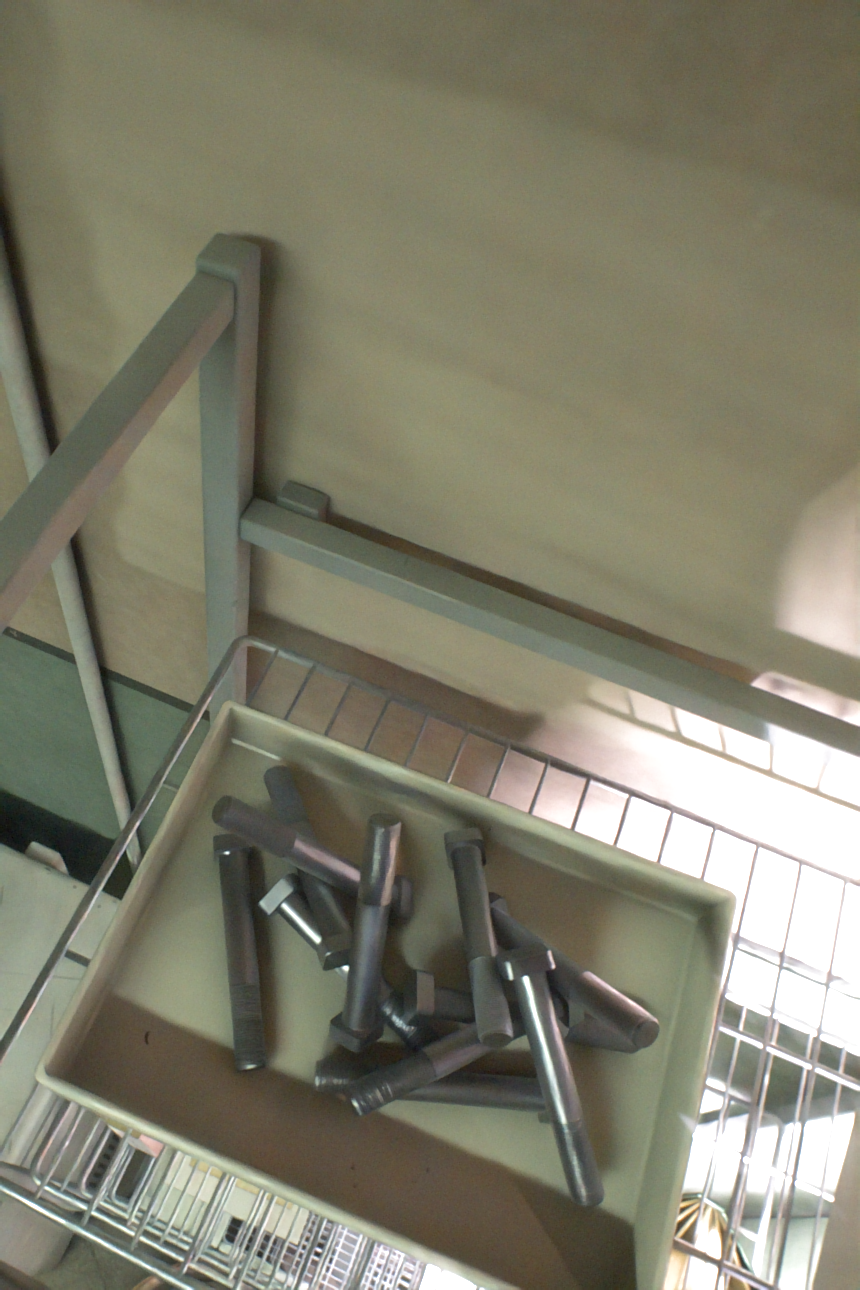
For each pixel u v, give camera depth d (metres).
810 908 0.758
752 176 0.357
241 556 0.635
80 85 0.444
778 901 0.770
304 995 0.574
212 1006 0.569
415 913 0.601
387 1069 0.513
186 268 0.505
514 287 0.435
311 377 0.529
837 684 0.549
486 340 0.464
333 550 0.585
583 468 0.502
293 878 0.581
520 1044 0.565
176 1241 0.985
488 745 0.765
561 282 0.423
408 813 0.634
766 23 0.319
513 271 0.429
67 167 0.485
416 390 0.507
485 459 0.524
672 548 0.519
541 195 0.396
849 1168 0.533
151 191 0.475
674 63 0.339
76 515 0.387
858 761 0.533
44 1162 1.281
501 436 0.508
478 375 0.482
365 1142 0.536
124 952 0.581
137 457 0.655
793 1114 1.060
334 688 0.795
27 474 0.688
